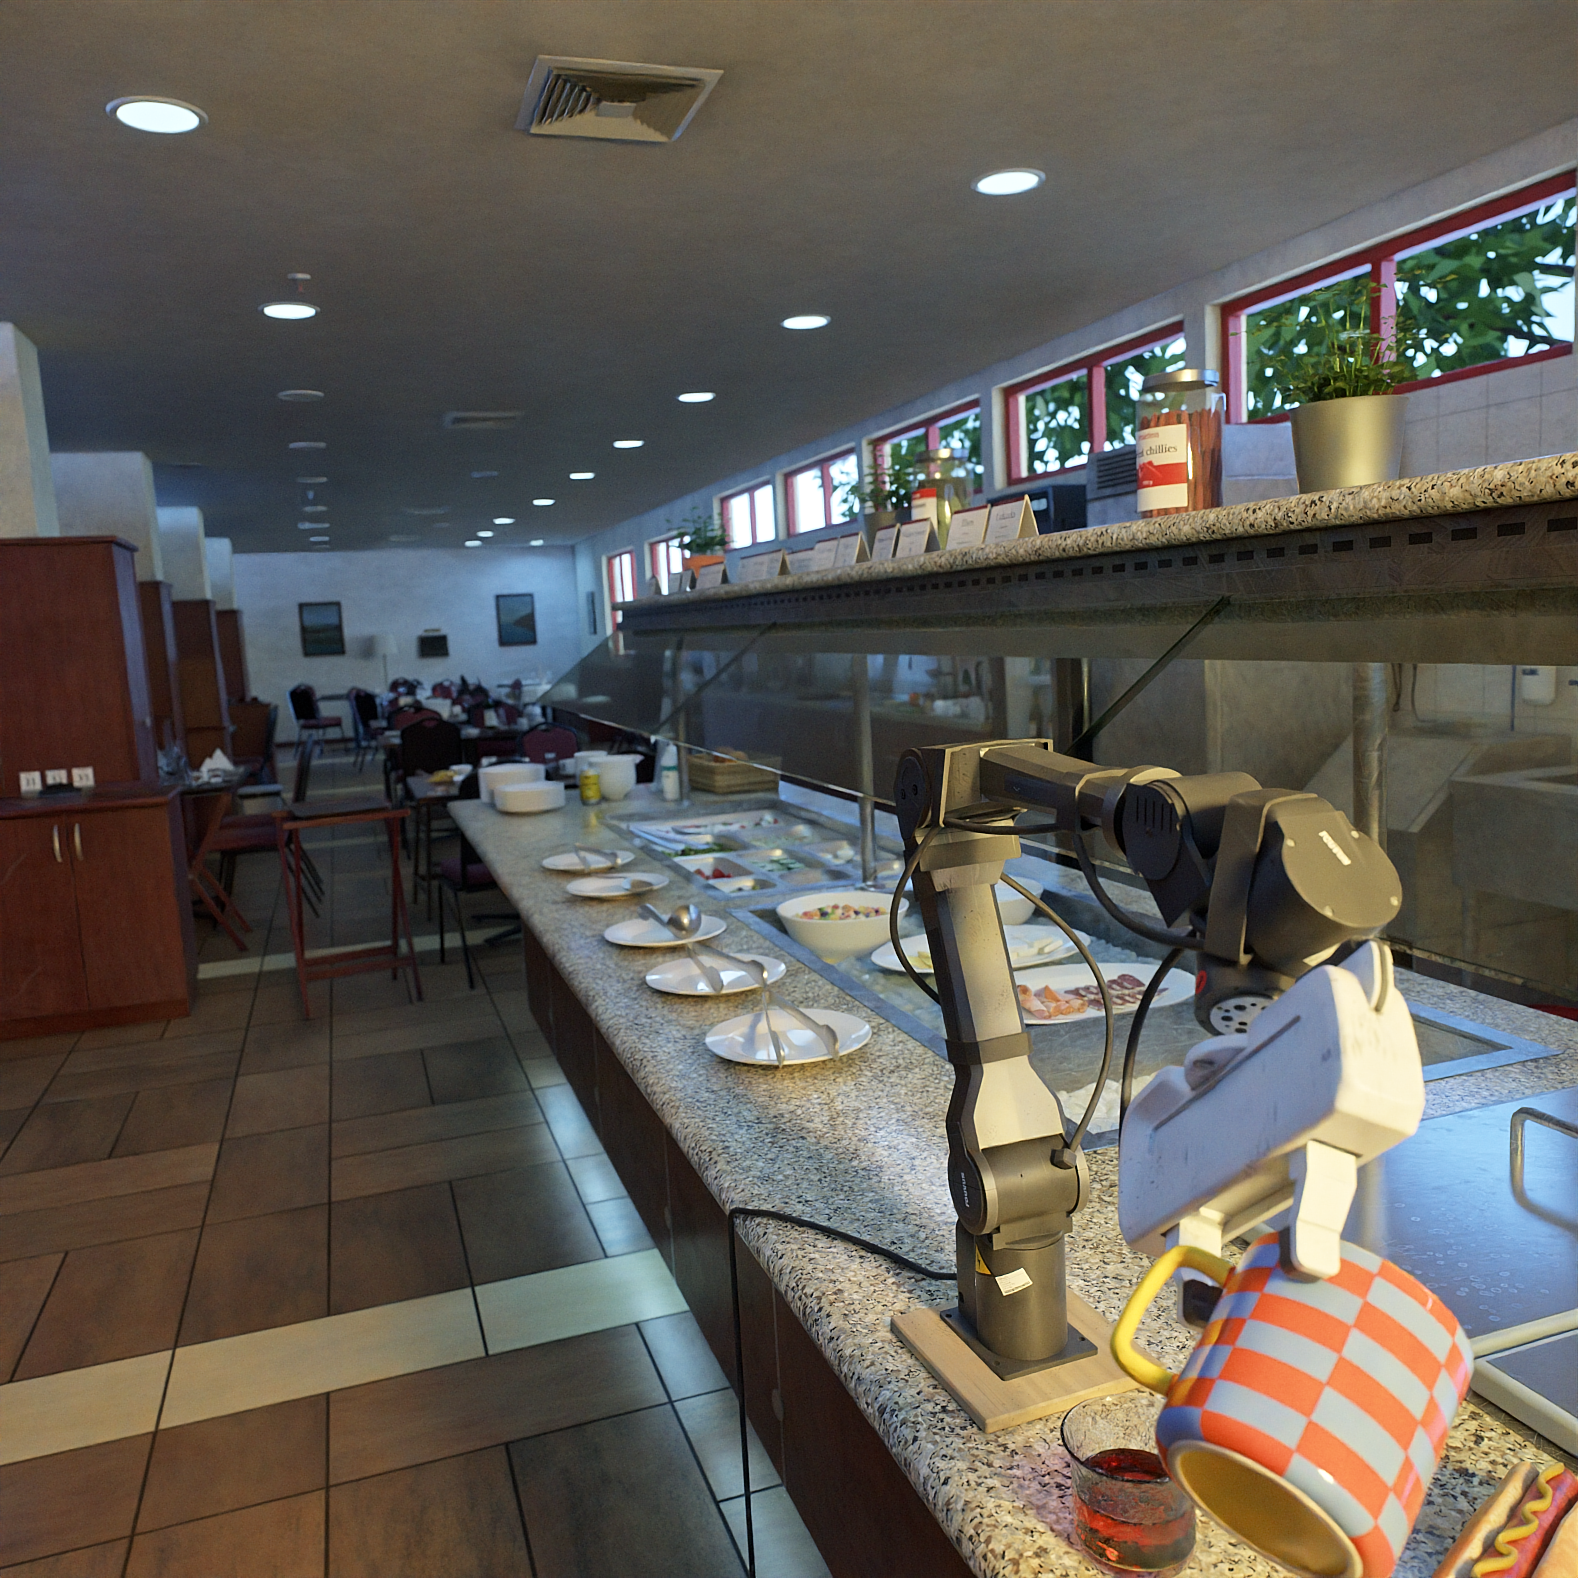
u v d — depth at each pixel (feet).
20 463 17.213
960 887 3.151
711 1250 7.335
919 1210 3.884
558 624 65.866
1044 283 17.981
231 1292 9.684
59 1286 9.923
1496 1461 2.636
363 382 22.215
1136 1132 2.214
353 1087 14.018
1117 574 4.674
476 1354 8.664
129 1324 9.301
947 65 10.631
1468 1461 2.641
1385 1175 3.762
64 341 18.214
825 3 9.443
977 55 10.470
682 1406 7.961
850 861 10.841
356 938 21.110
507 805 12.840
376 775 46.944
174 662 30.078
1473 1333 2.946
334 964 19.469
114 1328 9.257
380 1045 15.429
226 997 17.947
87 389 21.542
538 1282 9.581
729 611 9.267
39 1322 9.399
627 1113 9.428
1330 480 4.505
